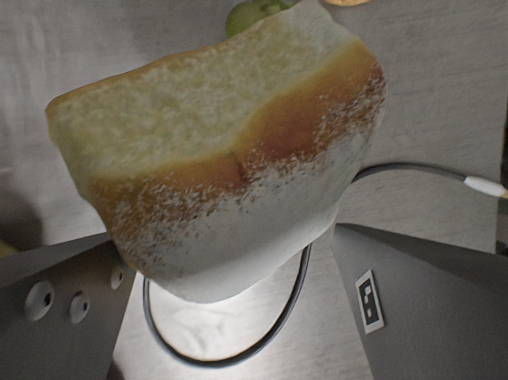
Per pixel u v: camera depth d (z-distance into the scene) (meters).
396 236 0.086
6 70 0.201
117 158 0.066
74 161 0.068
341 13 0.226
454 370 0.055
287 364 0.289
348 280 0.102
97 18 0.202
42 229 0.226
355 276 0.096
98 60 0.207
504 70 0.258
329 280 0.277
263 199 0.071
